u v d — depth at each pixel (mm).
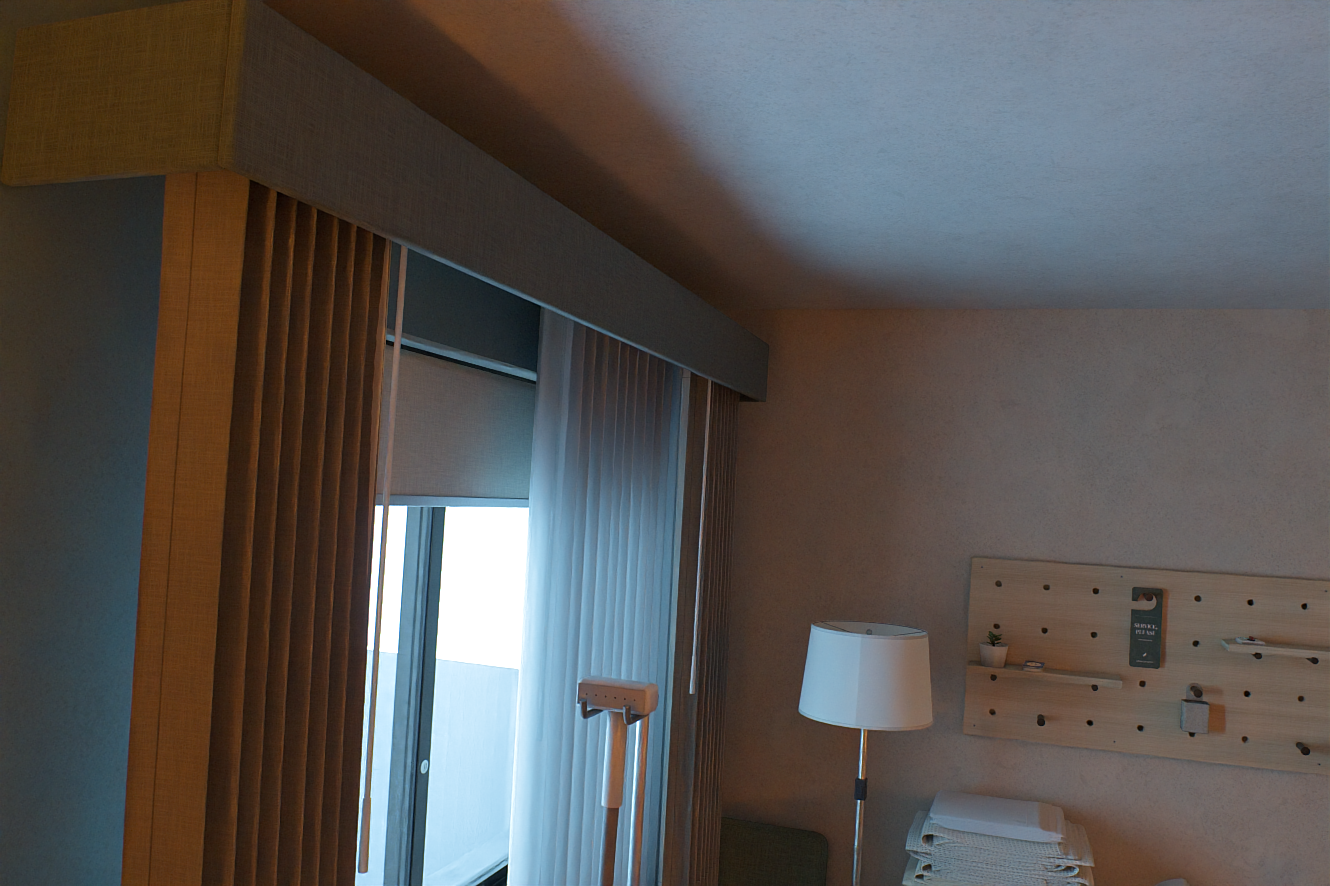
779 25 1474
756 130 1906
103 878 1378
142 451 1422
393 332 2024
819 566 3576
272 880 1270
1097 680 3105
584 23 1504
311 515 1340
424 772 2344
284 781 1326
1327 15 1330
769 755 3591
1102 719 3209
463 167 1529
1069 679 3132
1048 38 1459
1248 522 3144
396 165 1366
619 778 1586
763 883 3308
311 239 1313
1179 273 2788
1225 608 3114
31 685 1267
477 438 2363
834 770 3513
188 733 1169
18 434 1239
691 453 3043
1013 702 3300
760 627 3631
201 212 1207
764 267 3033
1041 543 3341
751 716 3621
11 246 1219
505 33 1552
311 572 1335
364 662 1452
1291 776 3058
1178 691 3142
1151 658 3155
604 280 2058
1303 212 2176
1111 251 2606
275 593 1293
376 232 1350
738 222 2554
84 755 1345
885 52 1541
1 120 1198
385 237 1375
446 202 1488
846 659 2788
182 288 1204
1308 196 2068
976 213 2350
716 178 2210
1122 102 1666
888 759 3456
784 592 3611
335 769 1395
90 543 1345
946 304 3416
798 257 2883
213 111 1093
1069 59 1522
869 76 1633
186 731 1170
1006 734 3300
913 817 3417
